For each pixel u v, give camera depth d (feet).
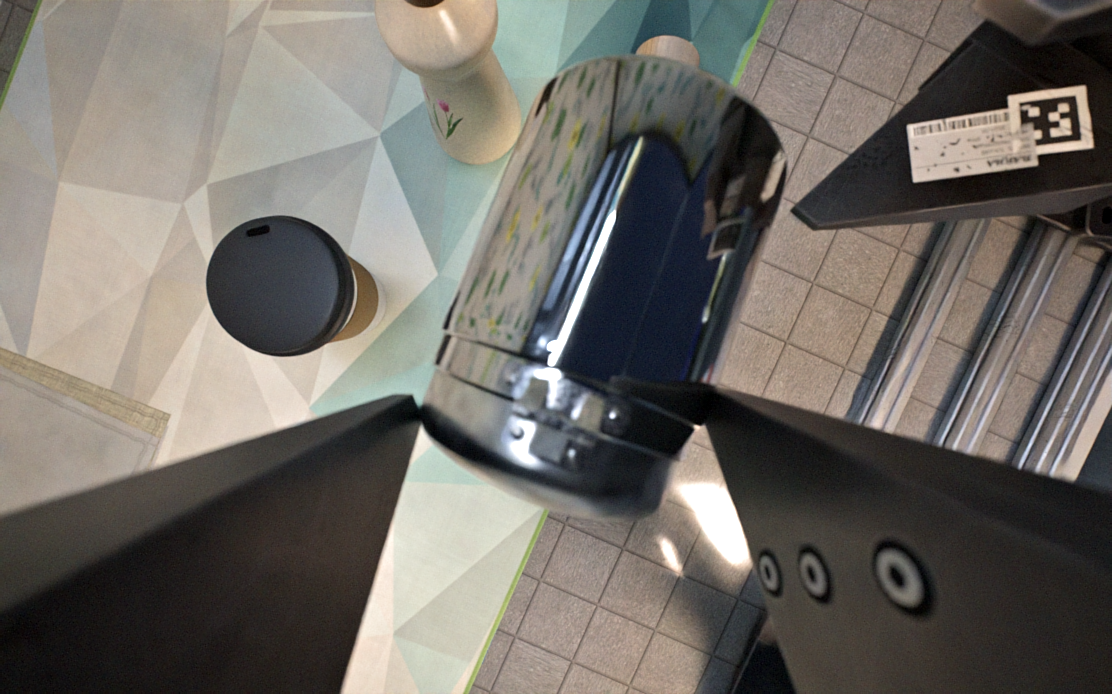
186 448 1.154
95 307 1.144
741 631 1.162
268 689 0.170
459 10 0.683
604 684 1.170
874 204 0.441
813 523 0.206
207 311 1.142
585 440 0.242
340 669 0.225
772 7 1.107
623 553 1.157
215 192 1.131
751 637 1.162
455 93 0.842
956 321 1.129
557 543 1.158
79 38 1.121
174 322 1.143
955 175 0.425
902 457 0.174
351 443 0.240
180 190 1.132
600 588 1.161
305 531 0.196
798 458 0.218
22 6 1.123
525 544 1.155
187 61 1.120
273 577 0.174
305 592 0.195
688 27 1.106
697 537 1.154
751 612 1.160
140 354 1.147
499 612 1.162
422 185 1.126
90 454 1.143
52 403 1.139
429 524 1.156
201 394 1.149
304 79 1.119
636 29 1.108
